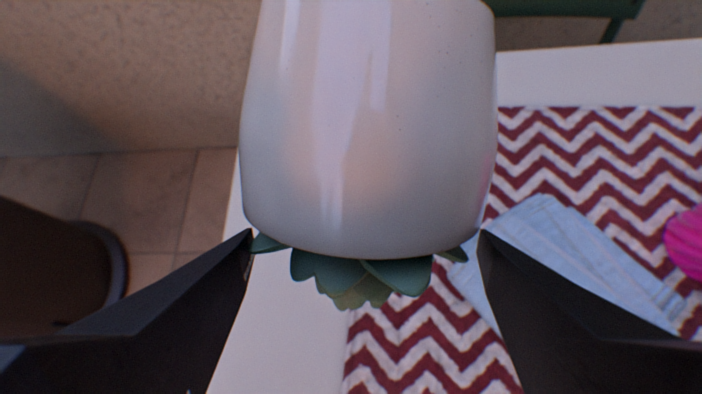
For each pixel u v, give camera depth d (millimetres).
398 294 358
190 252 1220
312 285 375
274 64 90
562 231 358
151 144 1359
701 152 382
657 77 428
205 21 854
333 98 84
